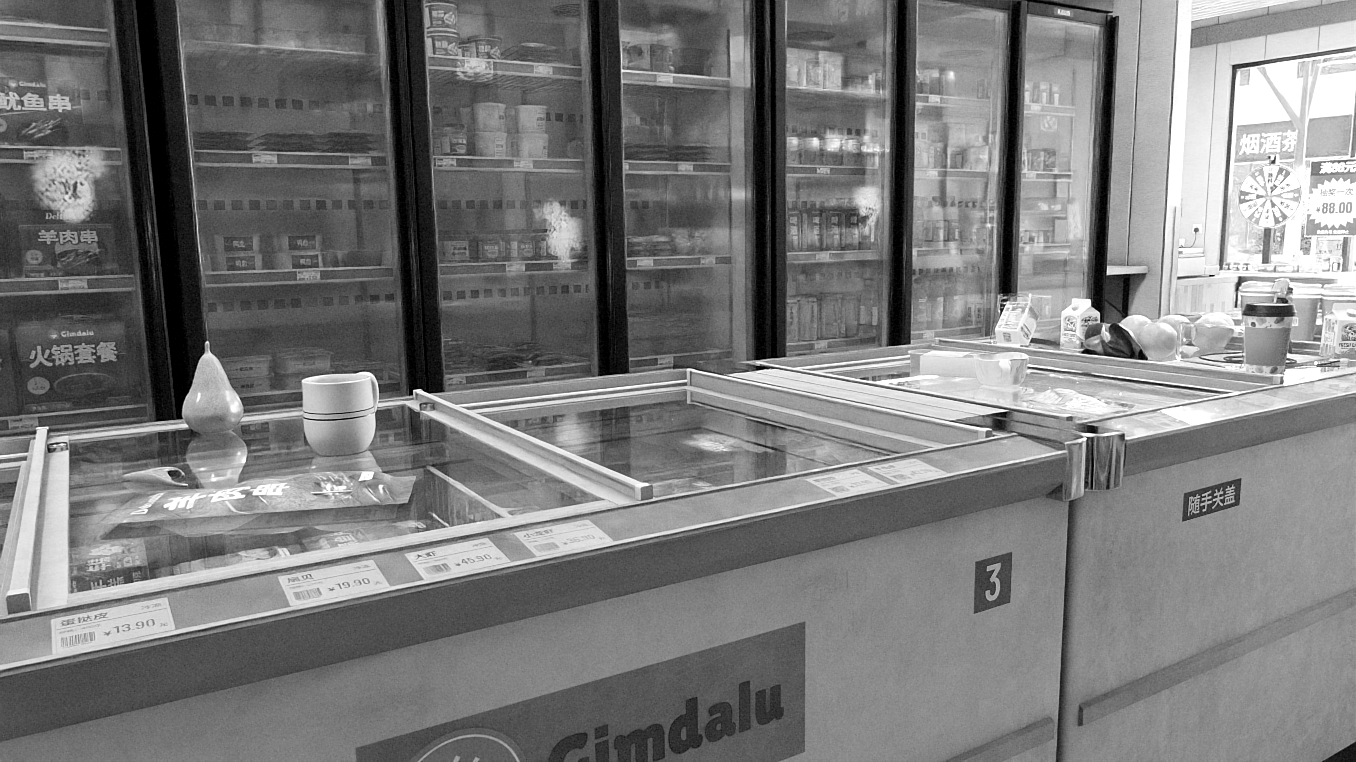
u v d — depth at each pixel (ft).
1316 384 5.660
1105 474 4.343
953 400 5.327
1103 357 6.559
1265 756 5.676
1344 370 6.152
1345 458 5.731
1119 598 4.685
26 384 7.832
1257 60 26.521
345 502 3.381
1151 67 14.793
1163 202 14.846
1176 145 14.730
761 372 6.430
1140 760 4.967
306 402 4.210
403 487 3.596
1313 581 5.714
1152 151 14.915
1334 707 6.077
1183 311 15.627
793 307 11.849
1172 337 6.724
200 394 4.678
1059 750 4.638
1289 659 5.679
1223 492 5.058
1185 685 5.105
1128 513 4.635
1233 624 5.287
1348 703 6.176
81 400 8.041
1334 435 5.623
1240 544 5.218
